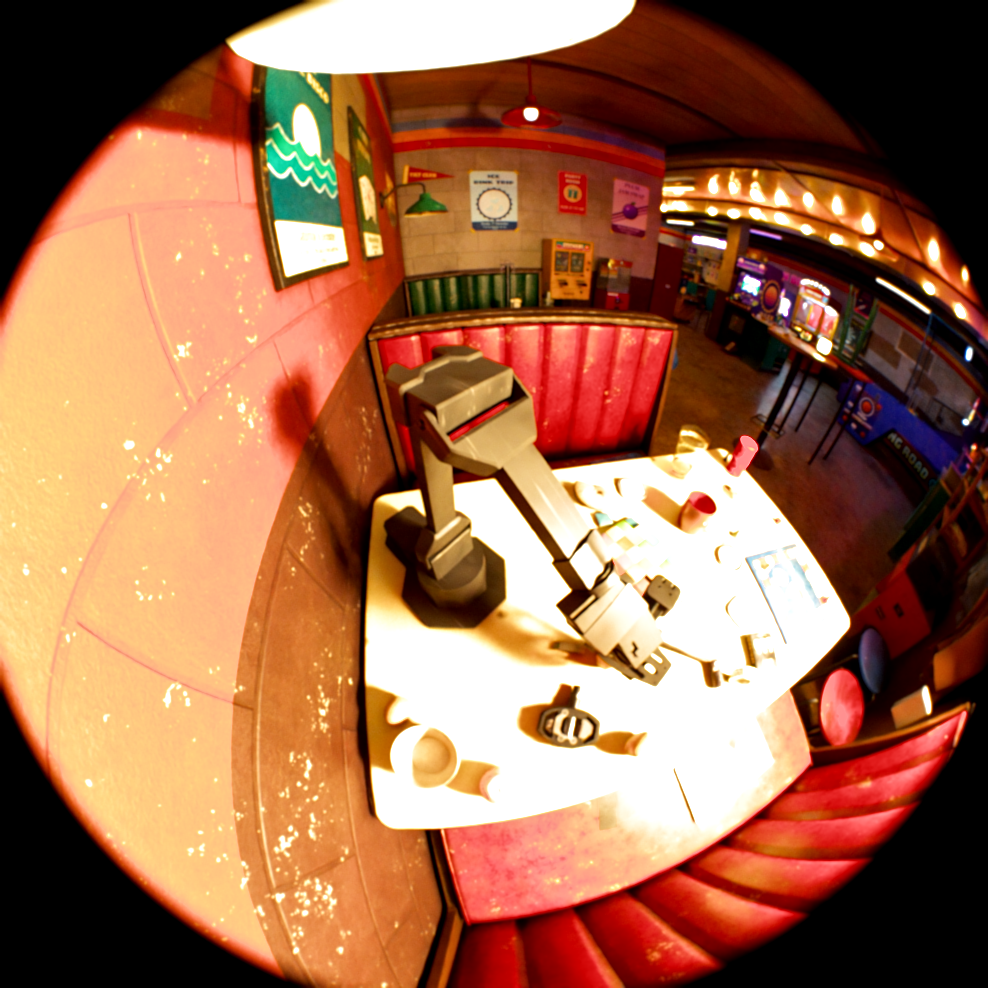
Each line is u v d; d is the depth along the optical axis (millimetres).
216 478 219
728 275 3583
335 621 432
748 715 344
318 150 301
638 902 204
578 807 459
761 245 4248
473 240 2182
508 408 249
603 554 265
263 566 279
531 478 248
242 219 196
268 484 314
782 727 469
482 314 930
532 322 920
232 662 188
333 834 191
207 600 181
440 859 382
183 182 79
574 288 2399
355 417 713
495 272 2125
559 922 201
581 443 1294
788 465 1959
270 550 299
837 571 1198
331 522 497
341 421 608
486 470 241
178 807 54
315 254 408
